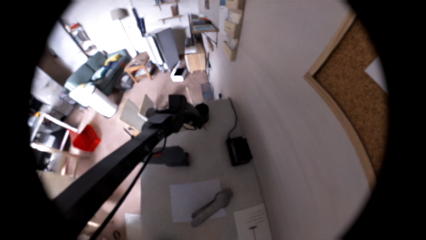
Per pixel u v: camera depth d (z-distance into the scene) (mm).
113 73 1636
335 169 108
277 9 160
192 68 1765
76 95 1105
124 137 1230
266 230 259
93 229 390
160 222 287
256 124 412
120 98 1681
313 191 149
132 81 1943
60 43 940
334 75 98
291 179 224
